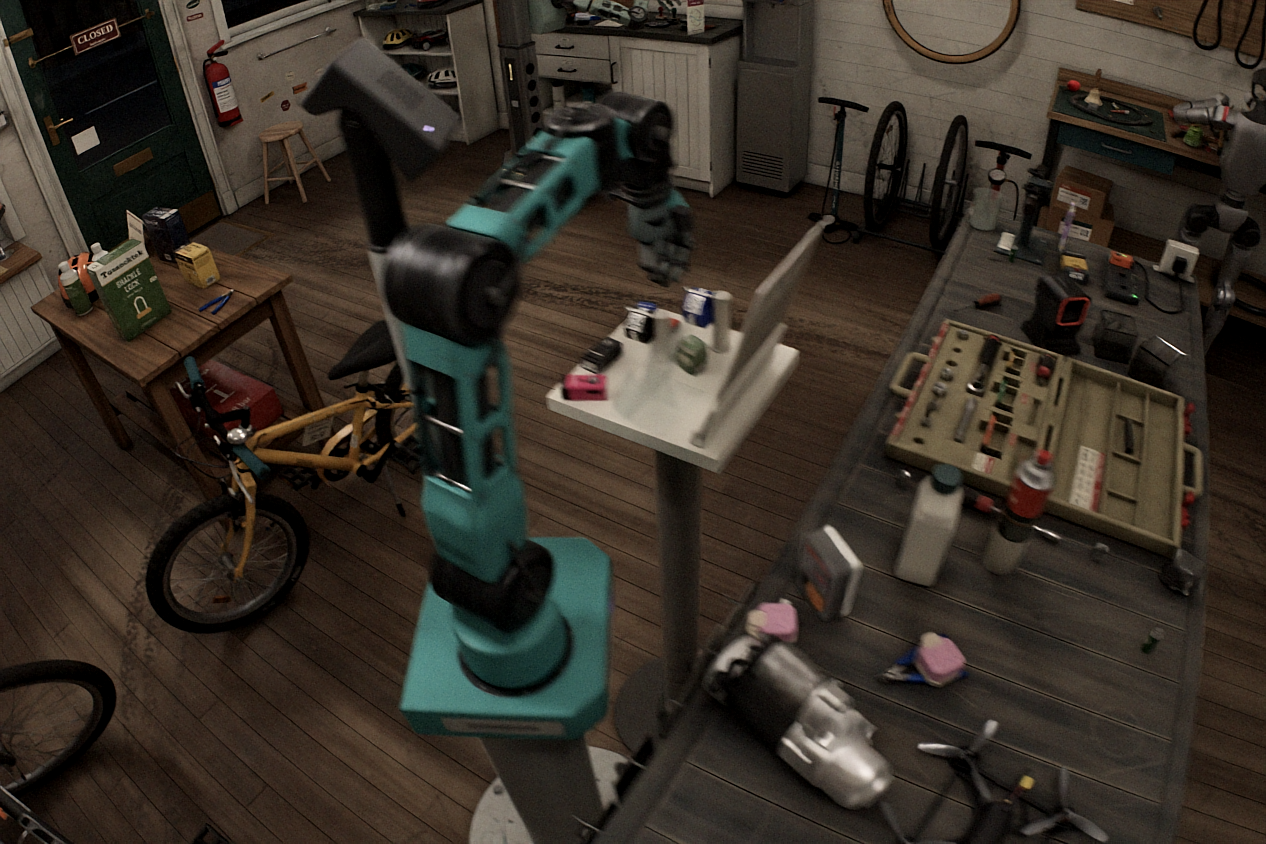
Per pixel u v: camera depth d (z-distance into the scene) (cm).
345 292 356.9
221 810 168.9
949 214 361.8
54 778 171.5
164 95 378.7
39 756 176.2
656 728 184.4
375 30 486.1
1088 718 90.3
